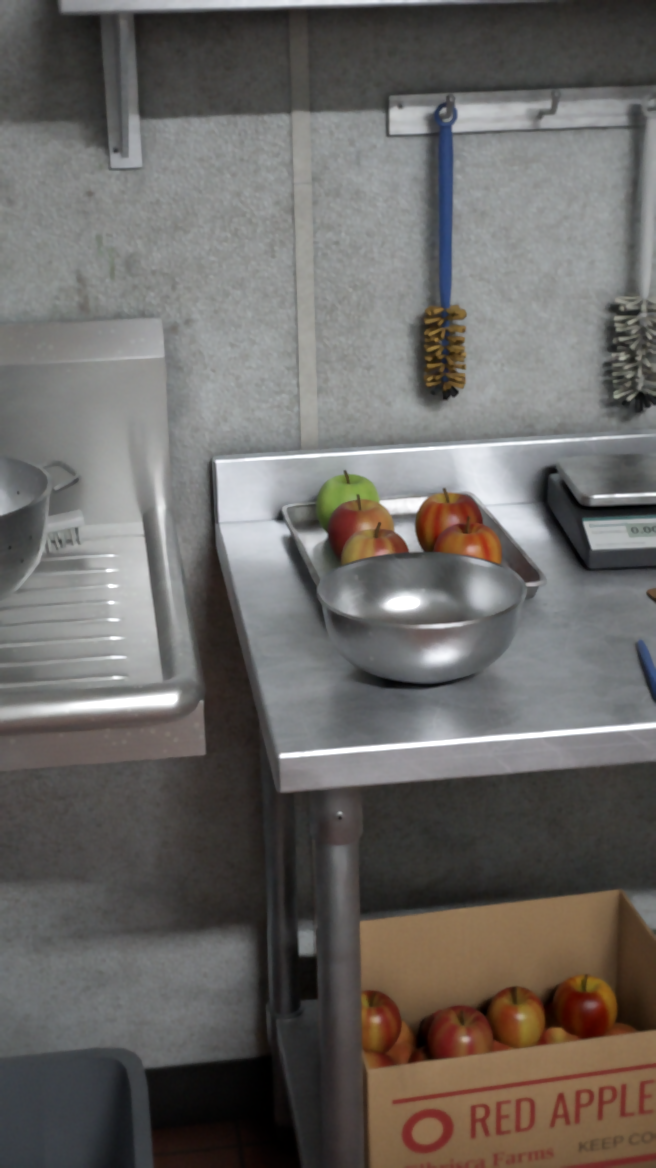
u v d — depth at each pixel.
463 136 1.986
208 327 2.021
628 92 1.988
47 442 2.003
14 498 1.802
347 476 1.986
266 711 1.567
